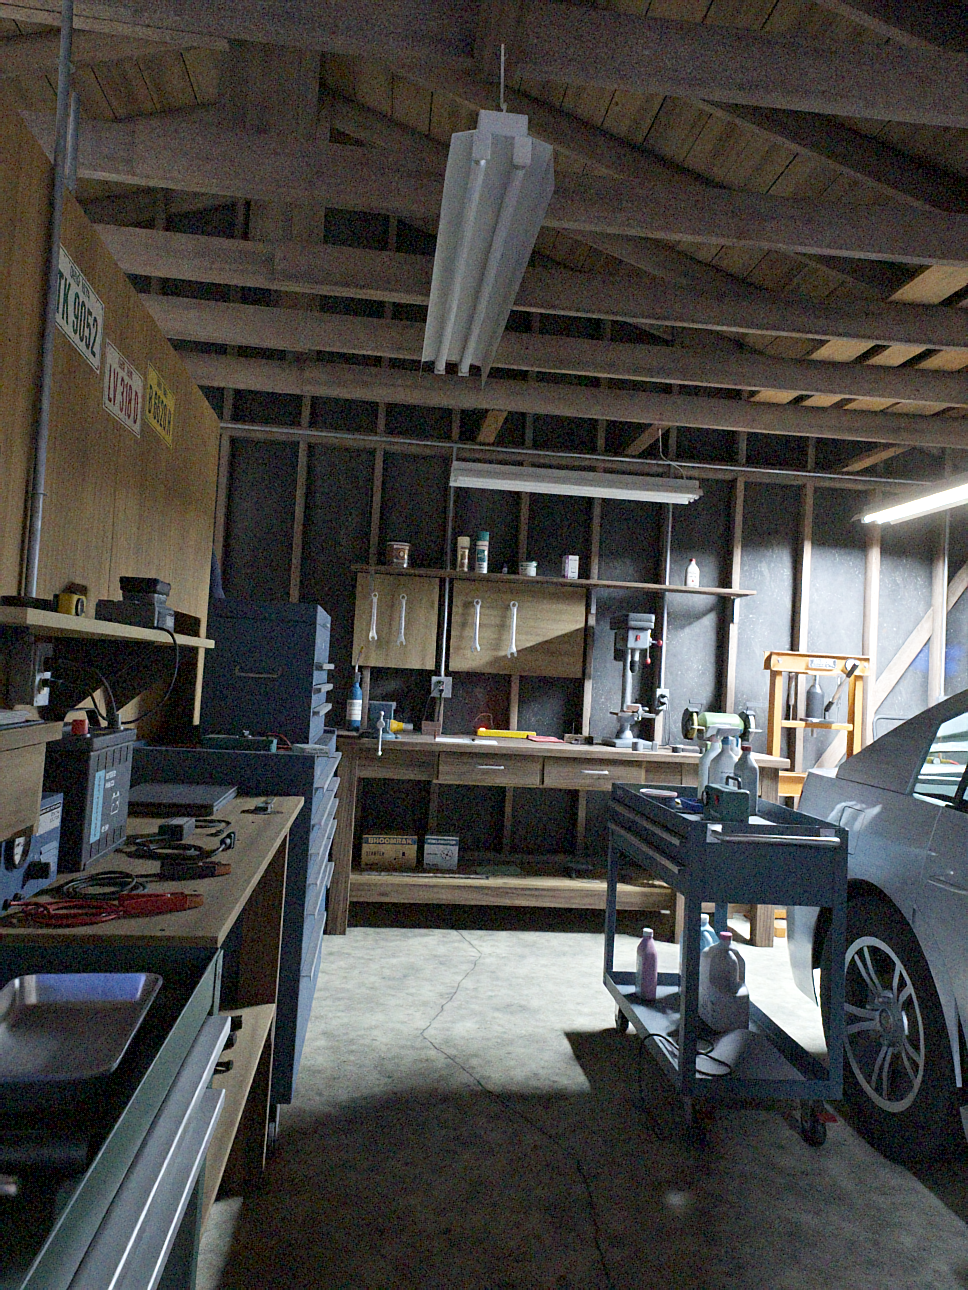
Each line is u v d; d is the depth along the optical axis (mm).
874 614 5300
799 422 4591
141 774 2267
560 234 4944
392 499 5113
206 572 3313
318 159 2537
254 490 5031
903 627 5410
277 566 5027
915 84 2075
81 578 1973
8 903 1125
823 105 2062
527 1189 2259
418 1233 2063
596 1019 3397
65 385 1816
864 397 3999
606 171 4034
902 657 5379
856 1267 2051
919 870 2427
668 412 4519
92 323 1950
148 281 5017
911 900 2423
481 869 4709
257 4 1921
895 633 5403
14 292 1562
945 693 5421
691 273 4665
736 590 4977
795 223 2682
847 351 3859
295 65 3237
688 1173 2380
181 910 1193
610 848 3369
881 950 2714
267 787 2299
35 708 1760
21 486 1631
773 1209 2246
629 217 2628
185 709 3103
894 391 4002
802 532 5304
